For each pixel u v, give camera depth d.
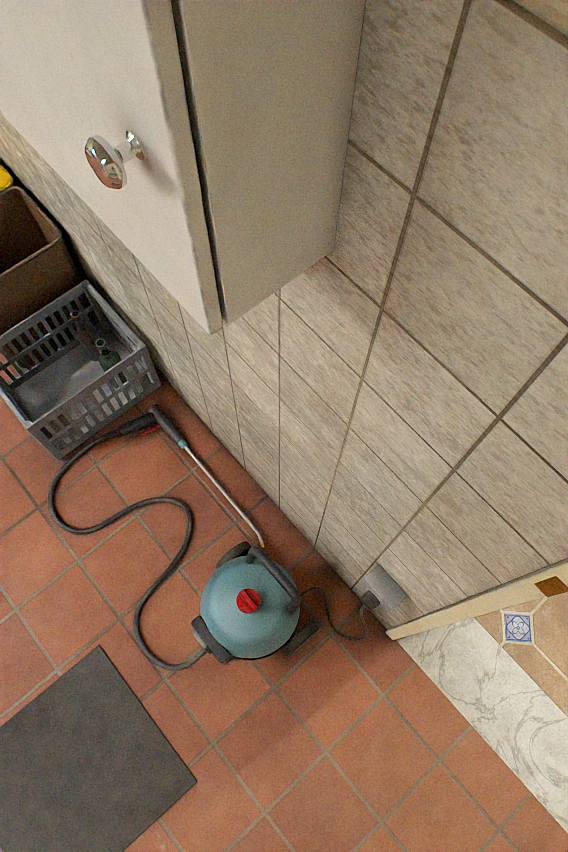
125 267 1.338
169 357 1.601
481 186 0.386
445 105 0.367
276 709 1.538
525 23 0.296
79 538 1.695
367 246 0.533
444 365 0.557
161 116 0.331
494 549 0.729
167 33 0.290
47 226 1.674
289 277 0.561
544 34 0.292
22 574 1.655
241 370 1.119
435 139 0.391
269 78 0.357
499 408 0.530
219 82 0.333
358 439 0.861
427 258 0.477
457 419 0.601
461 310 0.484
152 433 1.816
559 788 1.478
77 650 1.584
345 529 1.265
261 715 1.532
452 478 0.696
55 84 0.438
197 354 1.320
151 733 1.508
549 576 0.640
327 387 0.827
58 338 1.885
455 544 0.821
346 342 0.690
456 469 0.673
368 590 1.236
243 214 0.439
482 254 0.425
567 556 0.600
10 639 1.592
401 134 0.413
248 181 0.415
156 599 1.635
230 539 1.699
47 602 1.628
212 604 1.408
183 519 1.719
